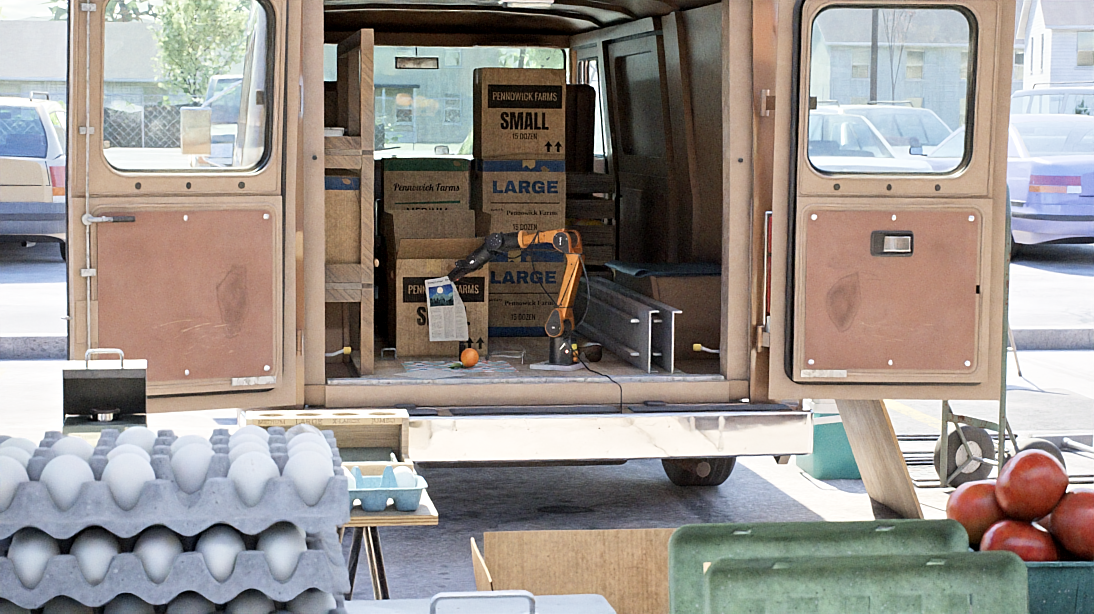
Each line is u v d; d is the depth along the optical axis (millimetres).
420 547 6434
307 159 6281
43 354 11370
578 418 6254
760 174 6453
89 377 3331
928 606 1875
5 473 1601
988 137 6296
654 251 8660
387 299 7620
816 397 6432
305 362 6327
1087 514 2053
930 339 6351
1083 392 10326
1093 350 12261
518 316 7694
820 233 6317
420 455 6196
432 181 7609
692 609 1991
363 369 6482
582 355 7078
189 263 5932
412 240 6820
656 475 7782
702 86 7660
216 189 5969
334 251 6489
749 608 2000
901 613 2022
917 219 6317
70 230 5785
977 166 6312
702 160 7795
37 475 1635
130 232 5840
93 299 5808
